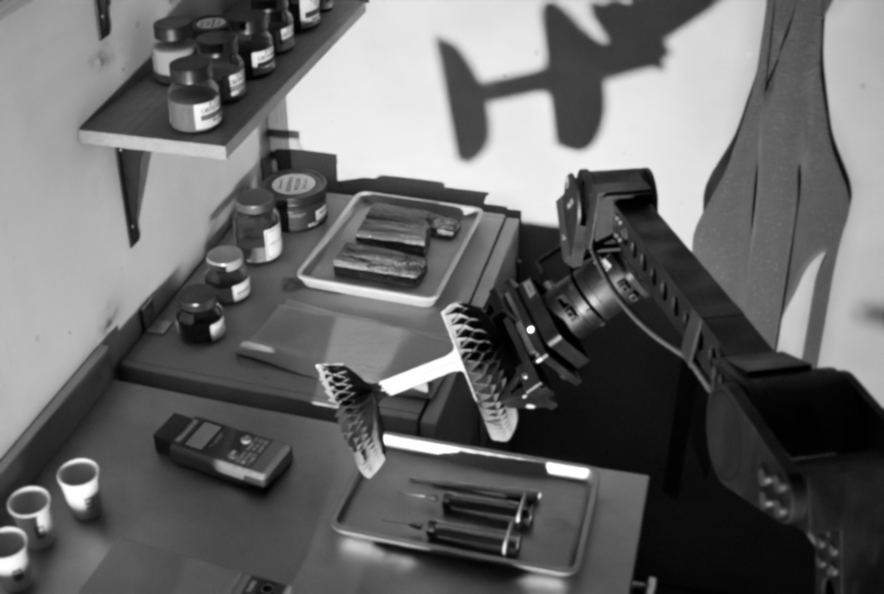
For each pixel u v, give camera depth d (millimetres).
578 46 1686
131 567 1127
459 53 1752
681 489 2017
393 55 1789
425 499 1243
